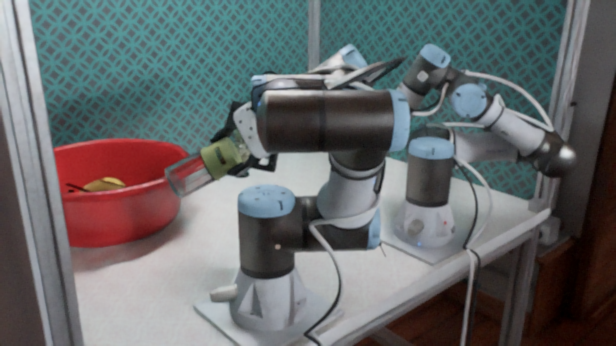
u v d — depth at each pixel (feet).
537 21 4.043
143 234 3.650
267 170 3.123
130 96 4.689
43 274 1.684
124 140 4.418
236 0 5.141
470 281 3.480
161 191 3.633
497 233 3.843
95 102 4.501
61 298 1.768
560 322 7.409
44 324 1.730
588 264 7.105
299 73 5.914
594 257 7.060
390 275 3.282
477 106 3.346
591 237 6.995
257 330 2.709
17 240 1.730
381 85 5.336
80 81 4.375
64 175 4.243
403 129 2.008
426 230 3.545
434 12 4.694
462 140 3.807
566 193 7.106
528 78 4.191
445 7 4.602
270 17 5.456
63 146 4.232
